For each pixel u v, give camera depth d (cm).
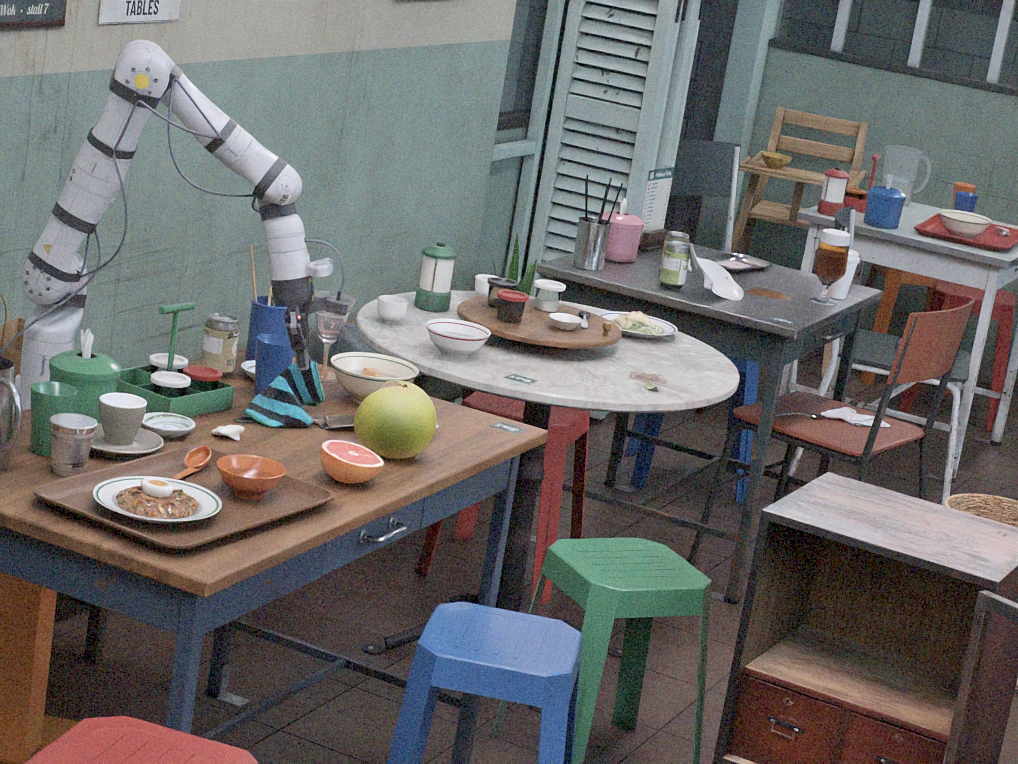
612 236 579.1
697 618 546.2
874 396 791.8
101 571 330.5
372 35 572.3
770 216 807.2
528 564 565.1
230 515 345.1
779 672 413.8
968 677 387.3
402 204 611.4
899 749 401.8
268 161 385.3
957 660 427.1
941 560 391.9
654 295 551.2
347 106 570.0
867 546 395.8
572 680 387.7
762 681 413.0
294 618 505.7
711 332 550.4
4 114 445.5
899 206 694.7
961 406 692.8
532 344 478.5
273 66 532.7
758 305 556.3
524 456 490.0
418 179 616.3
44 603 406.1
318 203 569.2
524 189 691.3
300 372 397.5
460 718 431.6
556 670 383.2
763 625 417.9
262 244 549.3
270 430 391.9
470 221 653.2
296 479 361.0
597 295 562.7
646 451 640.6
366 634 503.2
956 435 695.1
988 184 822.8
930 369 552.8
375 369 418.7
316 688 469.9
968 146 823.7
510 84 1174.8
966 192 721.0
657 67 669.7
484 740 457.7
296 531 343.5
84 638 476.4
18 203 457.0
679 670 511.4
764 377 793.8
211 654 478.7
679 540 602.3
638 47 674.3
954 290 771.7
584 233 563.4
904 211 734.3
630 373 470.3
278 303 392.4
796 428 562.7
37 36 448.7
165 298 515.9
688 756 465.7
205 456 366.2
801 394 597.0
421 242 627.8
